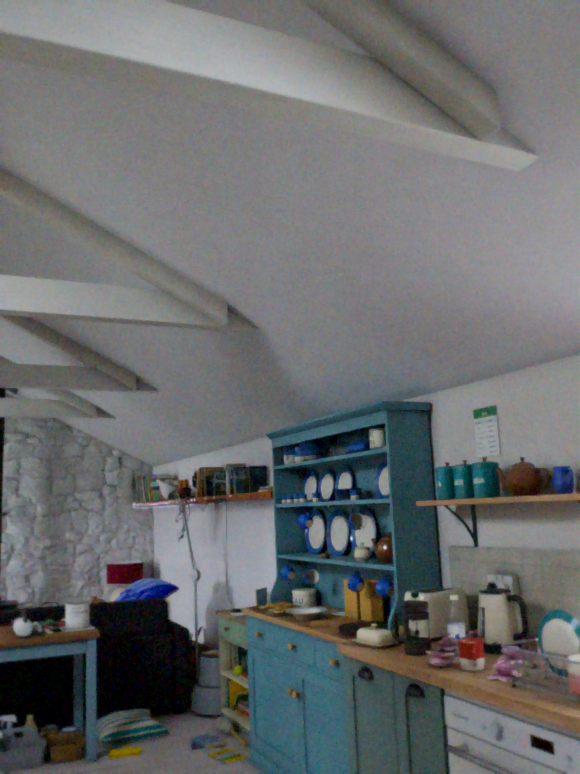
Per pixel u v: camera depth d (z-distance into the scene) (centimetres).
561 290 231.3
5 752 401.2
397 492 324.7
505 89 169.3
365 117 162.1
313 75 156.4
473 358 295.4
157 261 327.1
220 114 217.8
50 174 292.4
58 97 241.6
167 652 510.8
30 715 427.6
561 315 243.8
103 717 471.0
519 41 156.2
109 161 266.2
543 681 213.8
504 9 150.6
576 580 255.3
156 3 142.3
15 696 462.5
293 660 362.1
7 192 302.8
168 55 141.4
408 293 269.4
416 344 303.7
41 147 275.7
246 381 429.3
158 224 295.8
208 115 220.4
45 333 484.6
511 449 290.1
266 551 511.2
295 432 416.1
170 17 143.2
